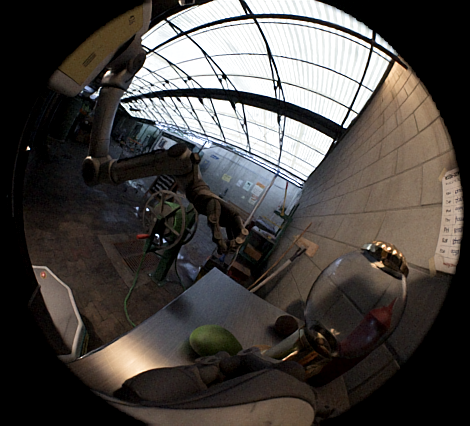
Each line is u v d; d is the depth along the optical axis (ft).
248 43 3.042
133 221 5.702
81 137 7.888
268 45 2.759
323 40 1.271
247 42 2.978
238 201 21.223
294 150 11.806
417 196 0.571
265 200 20.263
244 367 0.166
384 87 1.110
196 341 0.402
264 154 15.432
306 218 5.704
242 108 10.387
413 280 0.342
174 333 0.476
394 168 1.125
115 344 0.226
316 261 2.621
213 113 13.536
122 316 1.873
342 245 1.993
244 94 8.776
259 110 9.914
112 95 0.633
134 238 4.750
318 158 10.433
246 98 9.050
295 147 11.360
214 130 17.196
